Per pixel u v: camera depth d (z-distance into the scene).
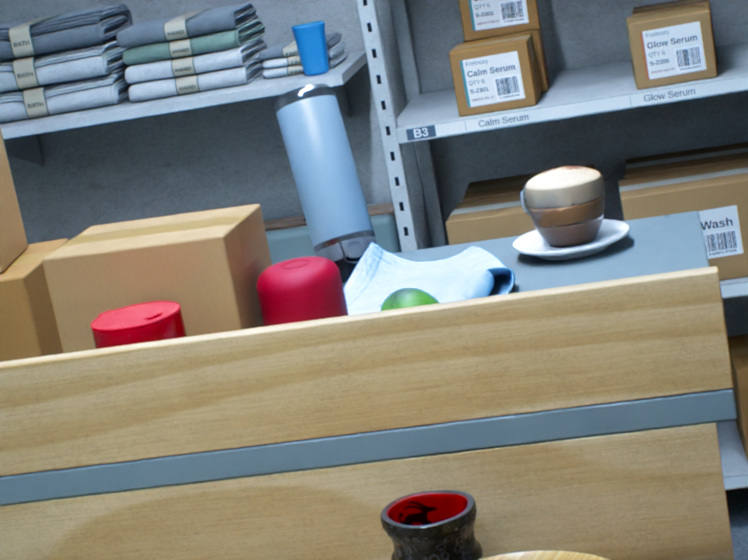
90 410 1.569
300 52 3.276
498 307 1.484
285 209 3.706
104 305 1.703
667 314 1.463
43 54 3.481
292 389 1.534
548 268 1.991
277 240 3.513
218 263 1.664
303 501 1.562
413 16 3.551
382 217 3.476
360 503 1.554
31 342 1.755
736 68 3.128
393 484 1.544
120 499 1.589
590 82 3.286
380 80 3.139
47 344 1.779
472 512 1.448
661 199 3.138
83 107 3.415
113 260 1.687
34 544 1.616
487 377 1.503
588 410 1.497
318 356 1.521
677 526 1.514
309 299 1.673
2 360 1.764
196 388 1.547
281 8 3.588
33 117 3.436
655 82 3.082
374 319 1.504
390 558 1.564
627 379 1.484
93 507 1.596
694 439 1.490
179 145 3.703
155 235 1.716
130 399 1.560
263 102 3.649
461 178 3.629
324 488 1.555
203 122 3.681
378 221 3.473
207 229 1.698
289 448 1.550
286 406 1.539
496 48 3.109
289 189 3.692
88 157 3.741
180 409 1.555
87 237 1.771
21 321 1.750
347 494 1.553
